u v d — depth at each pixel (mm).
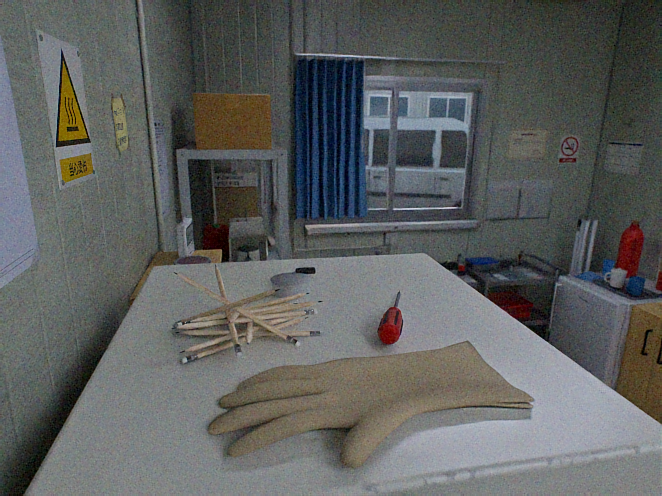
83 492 356
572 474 402
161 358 551
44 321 561
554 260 3540
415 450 404
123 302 925
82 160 714
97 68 822
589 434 429
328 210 3005
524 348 587
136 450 400
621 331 2603
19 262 503
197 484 364
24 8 549
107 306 817
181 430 426
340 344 590
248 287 782
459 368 515
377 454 399
